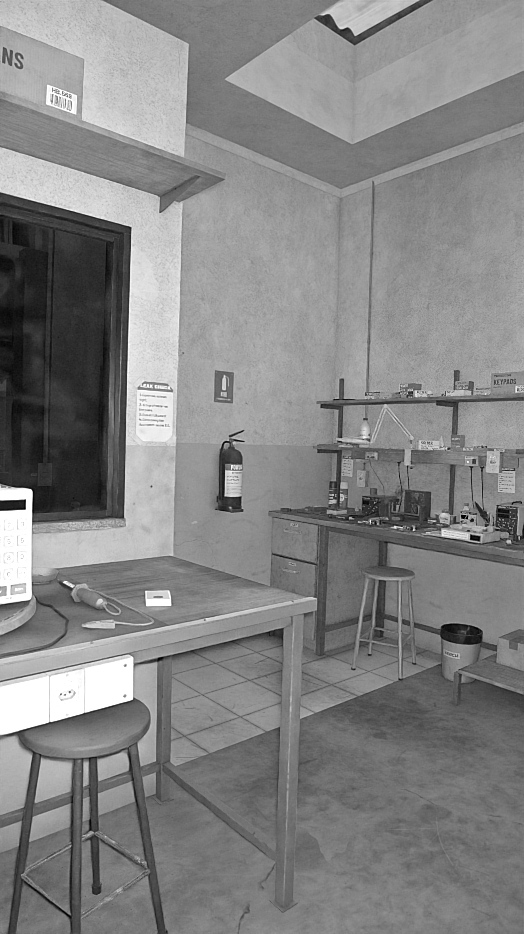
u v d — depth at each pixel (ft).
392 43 11.427
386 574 11.437
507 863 6.155
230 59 9.517
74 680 3.988
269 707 9.852
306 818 6.900
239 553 13.152
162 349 7.074
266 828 6.694
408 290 13.194
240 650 12.520
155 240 6.936
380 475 13.756
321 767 8.036
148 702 7.182
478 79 10.072
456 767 8.093
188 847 6.322
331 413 14.834
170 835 6.510
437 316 12.646
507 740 8.874
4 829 6.099
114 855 6.142
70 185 6.239
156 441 7.078
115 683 4.193
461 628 11.666
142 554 7.036
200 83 10.217
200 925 5.252
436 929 5.259
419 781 7.734
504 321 11.518
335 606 12.737
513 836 6.607
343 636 12.958
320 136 11.958
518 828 6.753
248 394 13.095
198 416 12.272
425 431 12.890
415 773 7.928
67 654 3.899
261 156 12.871
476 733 9.089
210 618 4.718
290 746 5.425
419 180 12.942
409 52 11.133
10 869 5.843
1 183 5.784
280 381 13.684
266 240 13.207
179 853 6.219
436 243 12.644
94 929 5.147
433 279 12.710
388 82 11.516
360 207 14.200
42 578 5.555
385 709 9.885
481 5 9.989
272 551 13.331
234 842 6.432
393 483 13.482
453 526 10.204
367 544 13.325
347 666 11.785
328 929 5.248
